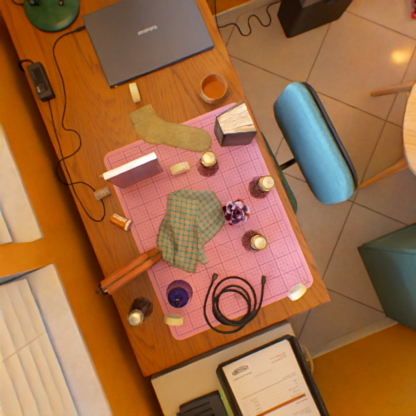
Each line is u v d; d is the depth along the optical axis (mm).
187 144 1116
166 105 1128
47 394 730
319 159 1043
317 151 1031
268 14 1909
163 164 1117
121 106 1127
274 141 1883
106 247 1107
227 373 1145
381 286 1752
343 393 1387
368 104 1894
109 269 1104
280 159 1879
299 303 1102
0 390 602
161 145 1120
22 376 656
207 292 1093
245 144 1114
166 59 1113
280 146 1882
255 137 1125
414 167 1429
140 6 1120
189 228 1095
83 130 1123
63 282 913
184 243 1084
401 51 1908
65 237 1050
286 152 1881
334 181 1015
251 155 1120
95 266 1214
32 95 1279
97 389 824
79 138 1119
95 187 1115
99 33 1115
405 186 1875
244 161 1119
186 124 1123
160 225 1095
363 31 1912
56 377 779
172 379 1149
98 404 822
